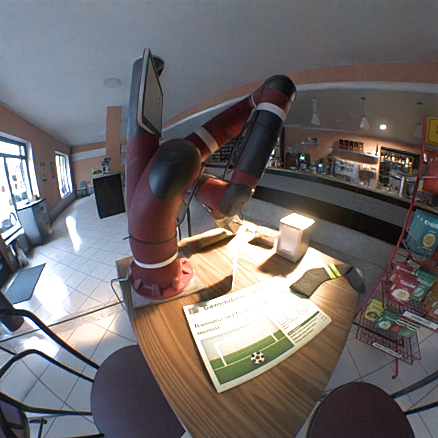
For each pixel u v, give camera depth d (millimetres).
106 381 235
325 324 261
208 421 104
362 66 916
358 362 472
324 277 423
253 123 354
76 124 2943
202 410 121
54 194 3220
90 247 2002
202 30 953
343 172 3215
